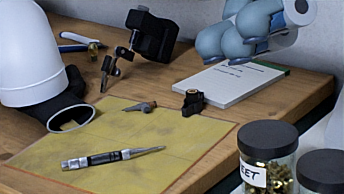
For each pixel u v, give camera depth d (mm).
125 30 1256
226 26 445
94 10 1322
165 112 933
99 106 967
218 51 438
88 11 1335
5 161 844
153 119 917
